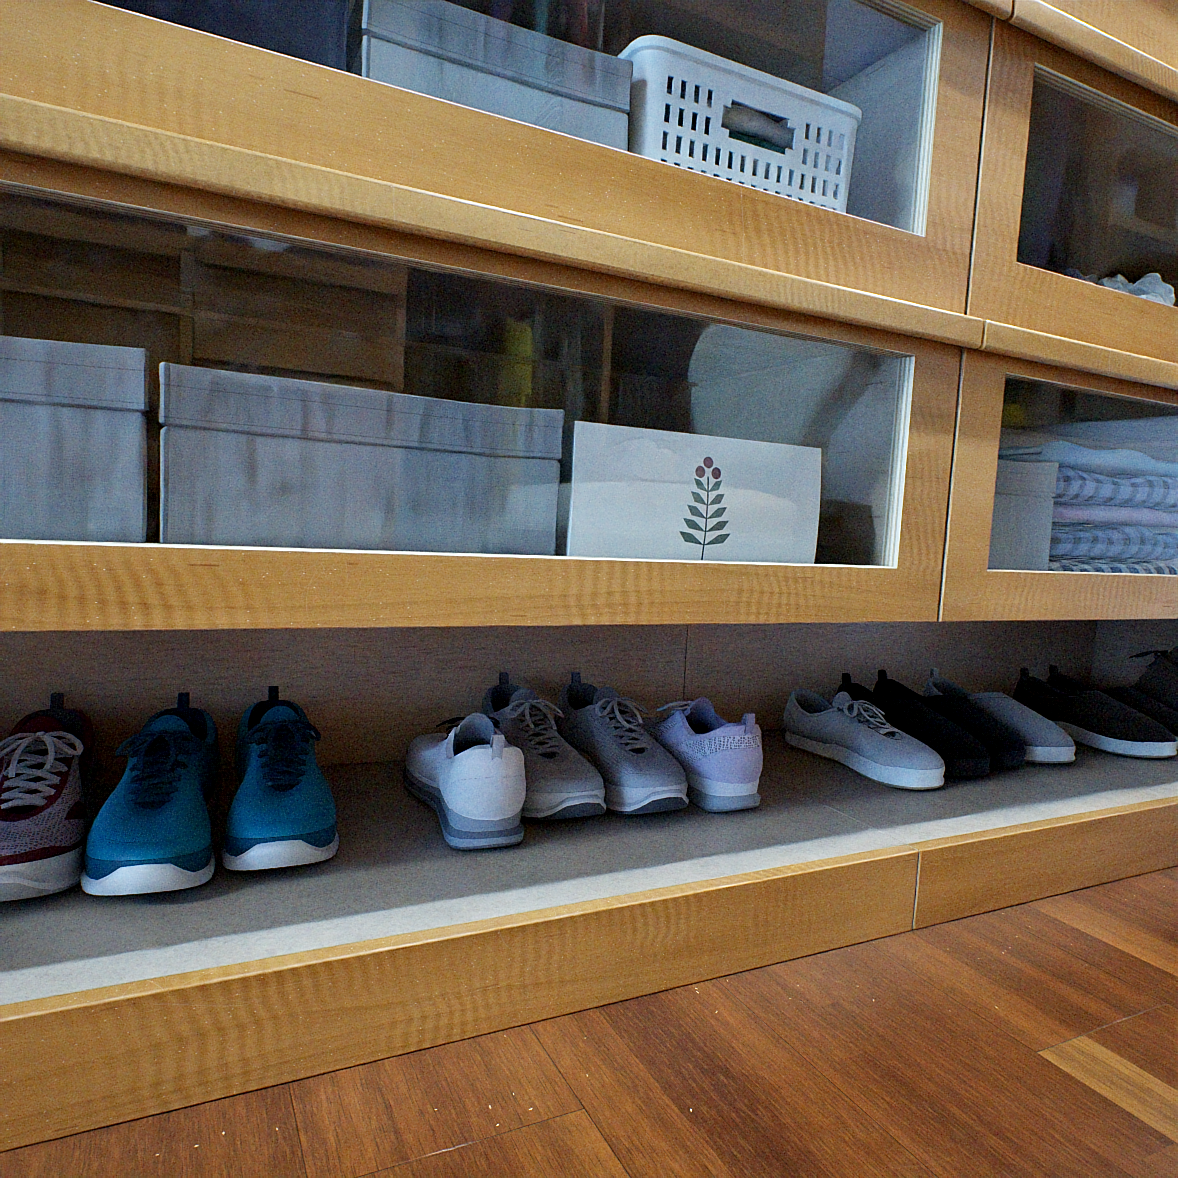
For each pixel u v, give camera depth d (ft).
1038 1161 1.764
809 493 2.498
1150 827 3.334
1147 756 4.039
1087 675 5.431
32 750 2.353
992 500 2.741
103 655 2.902
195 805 2.294
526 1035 2.096
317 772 2.567
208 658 3.054
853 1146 1.778
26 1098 1.646
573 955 2.180
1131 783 3.650
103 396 1.669
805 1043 2.125
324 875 2.317
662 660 3.943
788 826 2.894
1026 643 5.124
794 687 4.324
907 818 3.042
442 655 3.454
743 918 2.428
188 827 2.168
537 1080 1.931
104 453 1.681
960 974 2.502
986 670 4.982
